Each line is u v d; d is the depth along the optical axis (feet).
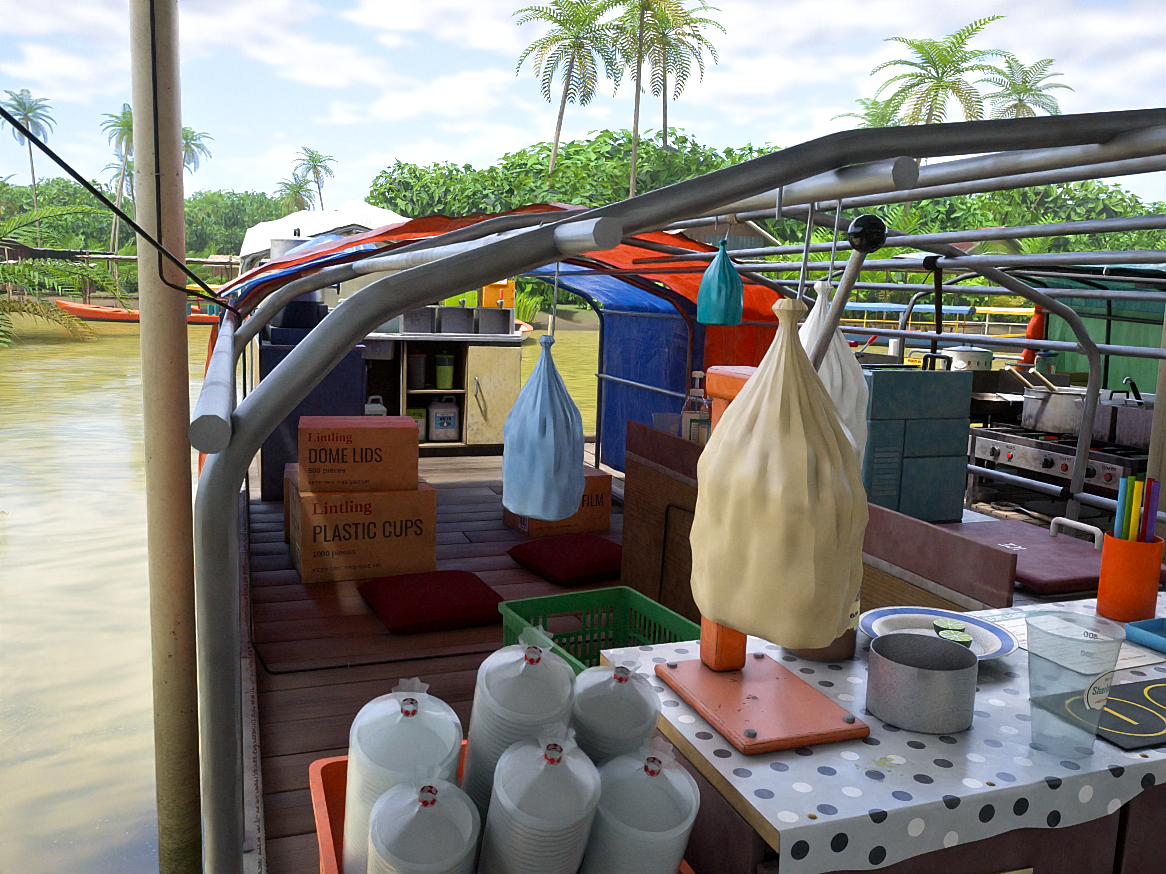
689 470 8.686
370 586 9.790
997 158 2.846
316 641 8.866
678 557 8.940
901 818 2.778
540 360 4.422
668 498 9.123
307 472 10.602
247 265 19.268
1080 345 6.824
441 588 9.581
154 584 6.580
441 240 4.999
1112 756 3.154
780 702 3.385
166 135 6.193
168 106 6.183
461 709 7.519
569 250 1.950
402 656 8.562
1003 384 14.844
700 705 3.351
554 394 4.328
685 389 13.135
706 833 3.059
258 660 8.370
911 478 6.813
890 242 5.724
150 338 6.338
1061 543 6.234
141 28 6.064
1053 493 7.090
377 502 10.743
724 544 2.465
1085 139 2.448
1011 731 3.316
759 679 3.584
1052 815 2.981
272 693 7.707
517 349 18.916
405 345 18.199
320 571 10.603
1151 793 3.282
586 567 10.826
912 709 3.276
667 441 9.119
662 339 13.807
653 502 9.455
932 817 2.817
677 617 6.886
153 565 6.563
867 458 6.665
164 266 6.289
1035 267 14.909
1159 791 3.295
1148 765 3.114
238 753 2.019
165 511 6.502
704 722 3.307
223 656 1.934
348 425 10.805
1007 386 14.768
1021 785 2.943
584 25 161.517
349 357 14.621
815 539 2.291
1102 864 3.249
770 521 2.340
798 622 2.326
